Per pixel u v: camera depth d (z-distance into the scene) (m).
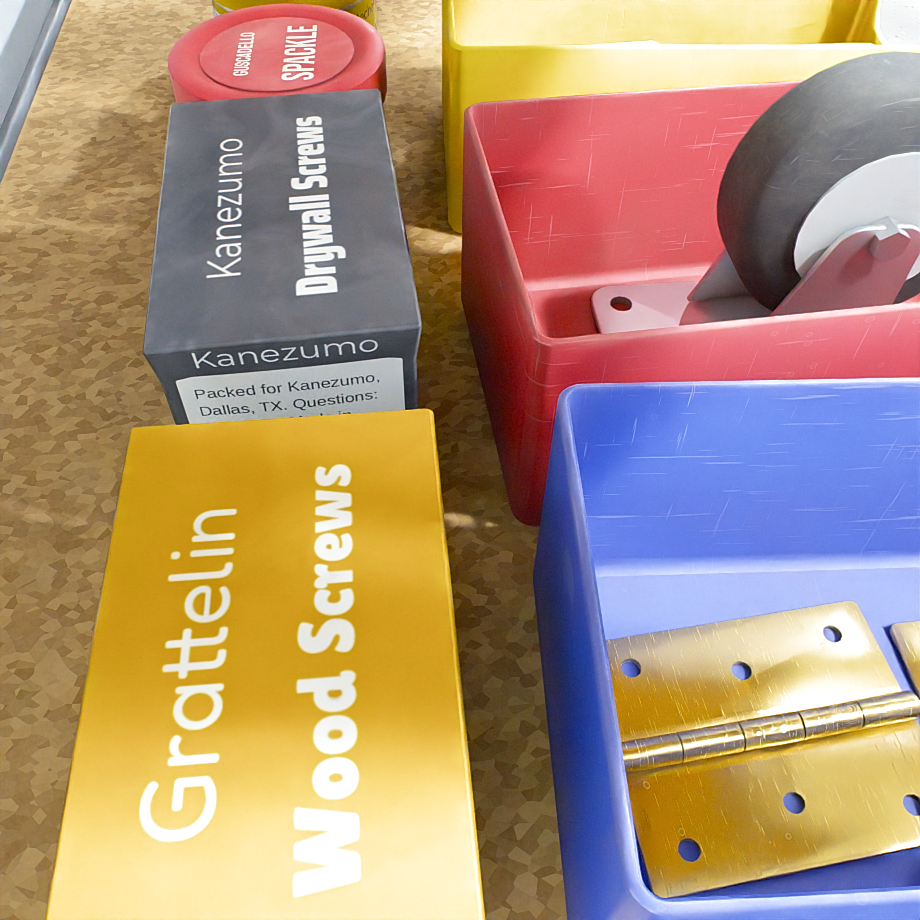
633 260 0.319
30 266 0.331
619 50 0.287
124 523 0.164
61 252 0.336
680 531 0.234
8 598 0.242
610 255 0.315
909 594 0.241
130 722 0.140
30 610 0.240
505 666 0.231
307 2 0.358
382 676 0.146
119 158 0.376
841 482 0.220
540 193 0.290
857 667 0.225
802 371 0.220
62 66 0.426
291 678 0.145
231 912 0.123
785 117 0.227
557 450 0.190
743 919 0.130
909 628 0.232
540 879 0.198
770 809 0.202
